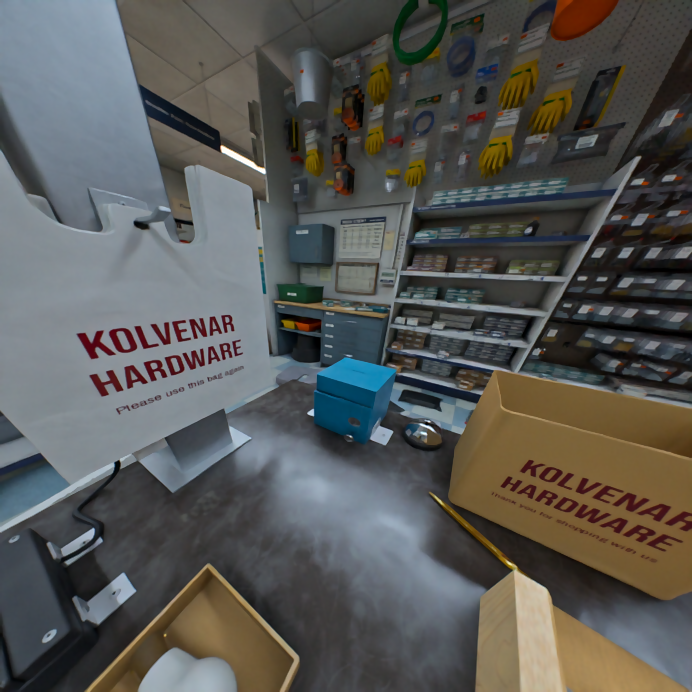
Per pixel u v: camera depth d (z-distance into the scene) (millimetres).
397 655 197
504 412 242
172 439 321
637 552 233
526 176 1399
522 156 1373
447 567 260
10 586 193
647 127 1129
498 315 1773
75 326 185
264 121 1722
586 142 1103
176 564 250
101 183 192
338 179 1717
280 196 2052
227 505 315
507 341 1558
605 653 202
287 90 1708
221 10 1368
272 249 2160
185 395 285
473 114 1288
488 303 1760
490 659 179
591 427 320
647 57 1056
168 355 253
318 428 483
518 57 1094
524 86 1119
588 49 1122
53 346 178
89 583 232
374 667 191
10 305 156
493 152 1260
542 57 1196
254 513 307
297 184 1972
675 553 217
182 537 275
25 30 145
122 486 335
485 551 277
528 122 1308
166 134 2676
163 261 222
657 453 192
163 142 2858
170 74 1840
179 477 349
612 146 1202
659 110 1095
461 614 224
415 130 1464
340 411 435
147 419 256
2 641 166
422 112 1413
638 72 1082
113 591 225
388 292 2156
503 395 362
